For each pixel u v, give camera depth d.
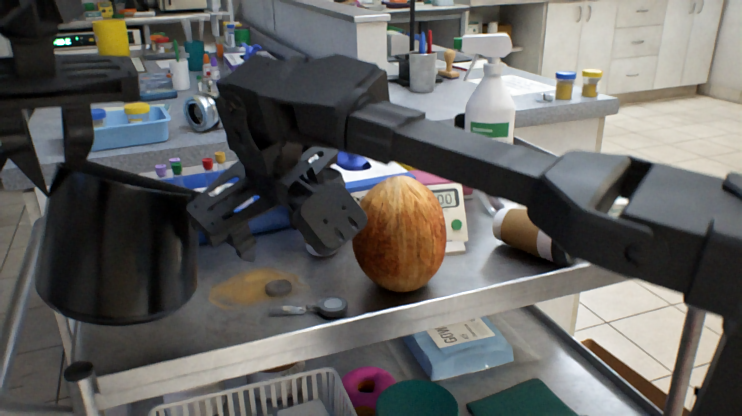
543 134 1.383
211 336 0.633
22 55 0.455
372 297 0.697
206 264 0.780
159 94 1.473
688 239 0.281
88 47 3.375
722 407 0.324
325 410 0.906
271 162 0.483
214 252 0.810
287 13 1.562
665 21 4.760
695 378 1.843
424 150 0.375
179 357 0.573
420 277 0.670
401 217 0.645
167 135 1.152
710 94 5.159
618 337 2.042
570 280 0.719
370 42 1.120
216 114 1.198
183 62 1.544
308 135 0.442
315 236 0.479
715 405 0.326
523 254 0.786
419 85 1.482
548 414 0.966
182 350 0.612
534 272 0.743
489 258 0.778
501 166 0.348
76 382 0.541
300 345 0.615
